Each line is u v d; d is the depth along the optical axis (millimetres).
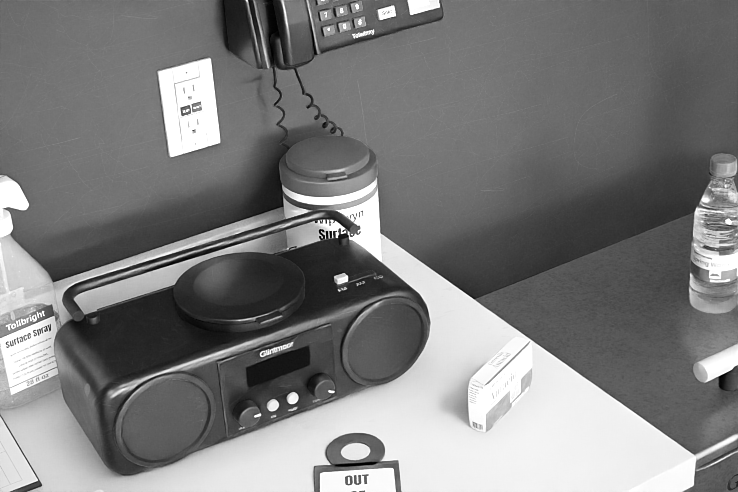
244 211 1750
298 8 1531
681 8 2047
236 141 1701
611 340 1690
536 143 1992
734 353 1563
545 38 1919
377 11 1632
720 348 1662
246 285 1458
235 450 1446
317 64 1722
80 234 1630
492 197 1986
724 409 1554
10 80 1503
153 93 1609
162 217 1685
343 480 1389
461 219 1969
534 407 1487
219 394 1410
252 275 1476
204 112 1649
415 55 1803
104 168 1613
